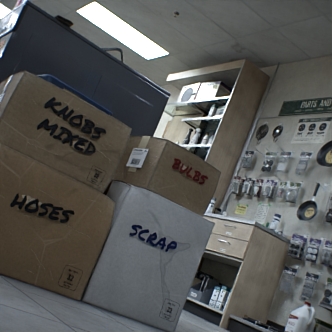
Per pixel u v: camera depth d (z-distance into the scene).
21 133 1.601
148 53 7.145
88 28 7.115
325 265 4.288
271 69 6.078
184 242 1.900
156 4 5.785
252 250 4.452
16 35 2.139
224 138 5.706
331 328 3.929
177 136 6.862
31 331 0.874
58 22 2.230
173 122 7.101
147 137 1.968
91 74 2.319
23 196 1.566
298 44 5.442
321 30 5.052
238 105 5.792
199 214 1.995
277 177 5.195
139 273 1.815
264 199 5.205
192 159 1.951
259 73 5.935
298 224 4.729
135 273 1.807
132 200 1.799
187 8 5.610
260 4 5.025
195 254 1.924
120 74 2.395
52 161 1.645
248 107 5.869
